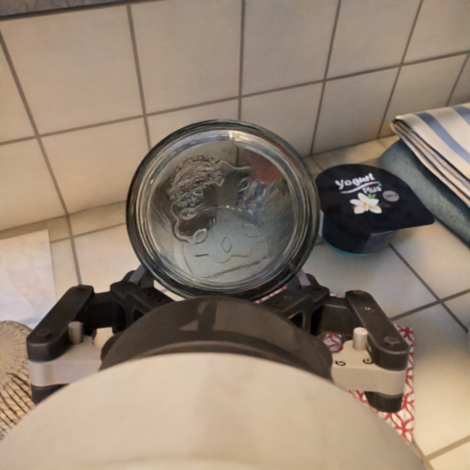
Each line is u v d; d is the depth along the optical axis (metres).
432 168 0.467
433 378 0.352
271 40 0.432
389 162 0.523
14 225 0.476
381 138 0.600
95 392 0.064
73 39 0.363
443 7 0.480
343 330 0.193
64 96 0.395
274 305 0.166
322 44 0.457
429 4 0.471
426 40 0.505
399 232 0.471
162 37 0.390
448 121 0.501
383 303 0.405
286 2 0.409
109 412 0.057
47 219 0.487
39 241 0.462
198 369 0.065
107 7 0.356
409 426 0.320
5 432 0.295
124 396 0.060
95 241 0.464
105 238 0.467
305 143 0.552
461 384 0.348
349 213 0.406
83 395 0.065
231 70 0.439
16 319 0.393
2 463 0.058
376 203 0.416
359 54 0.484
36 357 0.144
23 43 0.352
